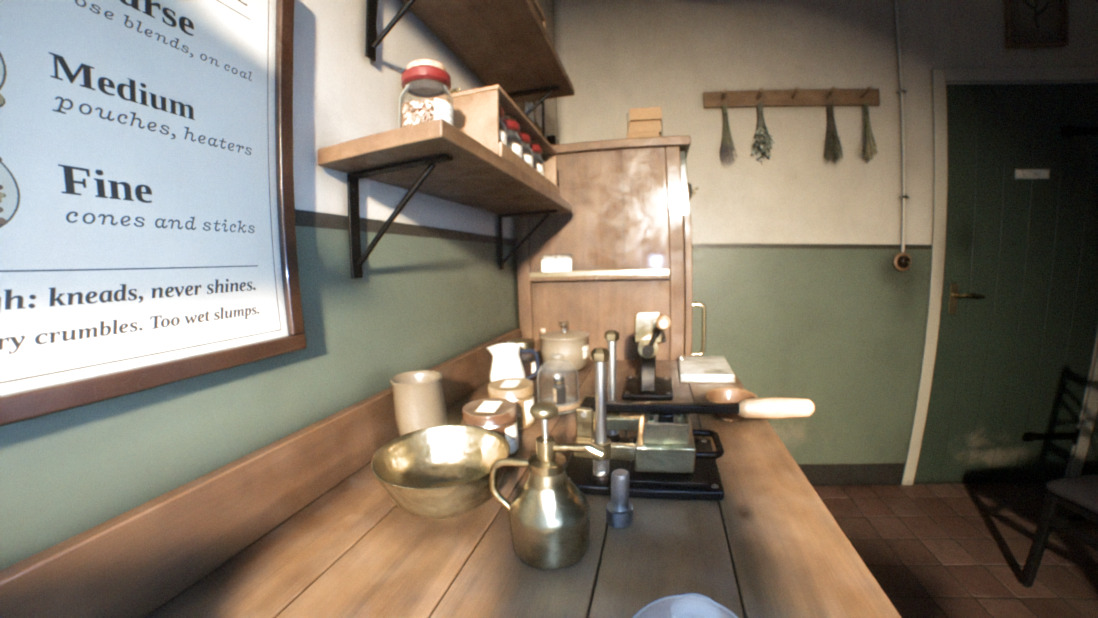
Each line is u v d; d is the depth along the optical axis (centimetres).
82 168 21.9
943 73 133.9
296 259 42.0
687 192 113.5
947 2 129.2
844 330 162.7
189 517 28.2
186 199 29.7
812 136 153.9
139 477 26.2
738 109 160.0
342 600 28.2
